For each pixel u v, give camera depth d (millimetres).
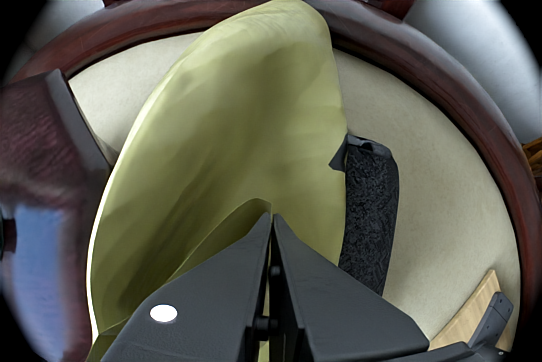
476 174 259
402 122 258
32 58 200
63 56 209
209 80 111
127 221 80
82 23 211
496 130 235
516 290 241
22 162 86
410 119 260
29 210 83
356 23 238
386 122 256
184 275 51
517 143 237
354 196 157
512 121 640
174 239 115
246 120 137
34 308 75
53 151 89
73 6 354
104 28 215
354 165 162
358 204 156
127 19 219
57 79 97
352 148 166
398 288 229
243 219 123
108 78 239
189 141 102
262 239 76
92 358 59
